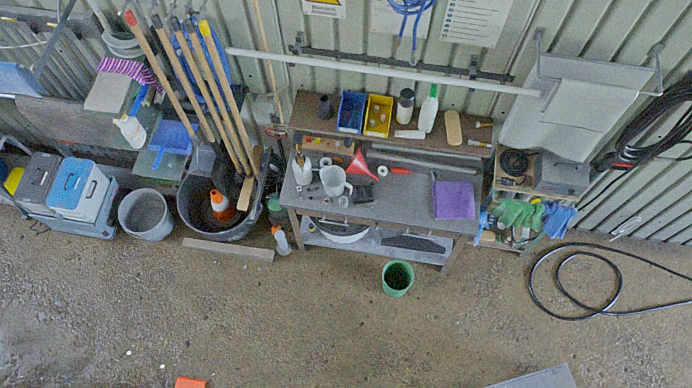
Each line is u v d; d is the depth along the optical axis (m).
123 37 2.254
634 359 3.140
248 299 3.281
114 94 2.130
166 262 3.374
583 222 3.348
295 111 2.456
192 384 3.036
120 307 3.257
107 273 3.343
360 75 2.339
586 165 2.449
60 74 2.603
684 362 3.132
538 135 2.344
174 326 3.213
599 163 2.564
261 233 3.454
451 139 2.349
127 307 3.257
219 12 2.124
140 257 3.386
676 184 2.739
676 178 2.672
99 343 3.169
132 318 3.231
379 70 2.032
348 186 2.664
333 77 2.382
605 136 2.442
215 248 3.309
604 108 1.901
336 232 2.962
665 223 3.164
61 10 2.255
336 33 2.125
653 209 3.022
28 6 2.266
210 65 2.142
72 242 3.424
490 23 1.910
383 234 3.265
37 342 3.168
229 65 2.427
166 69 2.549
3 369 3.103
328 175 2.674
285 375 3.102
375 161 2.721
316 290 3.306
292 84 2.485
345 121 2.427
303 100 2.480
